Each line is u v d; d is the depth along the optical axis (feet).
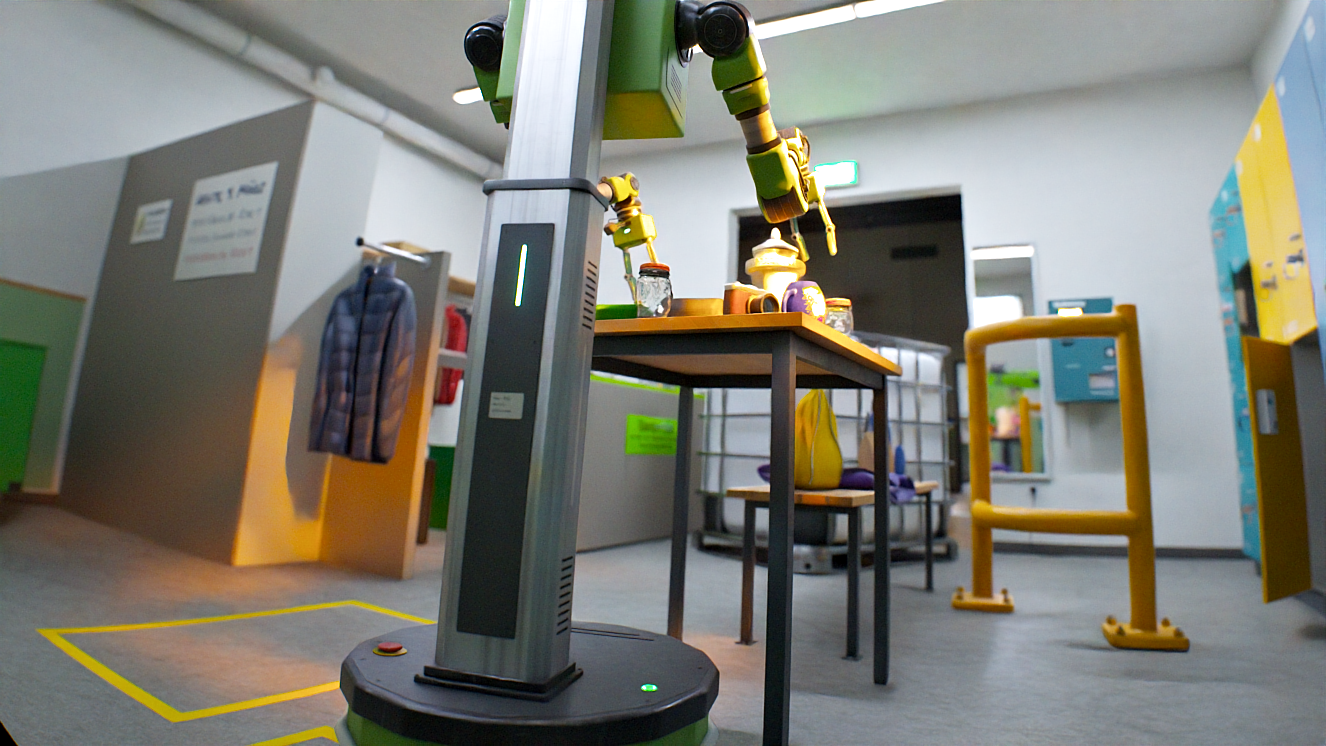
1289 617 7.601
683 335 4.677
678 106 4.275
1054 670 6.134
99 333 11.708
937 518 13.203
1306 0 10.797
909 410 13.317
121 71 12.818
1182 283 14.218
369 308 9.218
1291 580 7.292
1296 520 7.584
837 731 4.742
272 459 9.335
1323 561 7.563
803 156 5.553
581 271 3.314
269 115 10.863
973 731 4.720
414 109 18.827
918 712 5.126
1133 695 5.334
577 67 3.604
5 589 5.640
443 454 14.592
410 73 16.937
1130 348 7.776
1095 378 13.968
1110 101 15.782
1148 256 14.638
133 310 11.316
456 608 2.919
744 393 13.301
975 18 13.858
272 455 9.342
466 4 14.132
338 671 5.261
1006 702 5.313
